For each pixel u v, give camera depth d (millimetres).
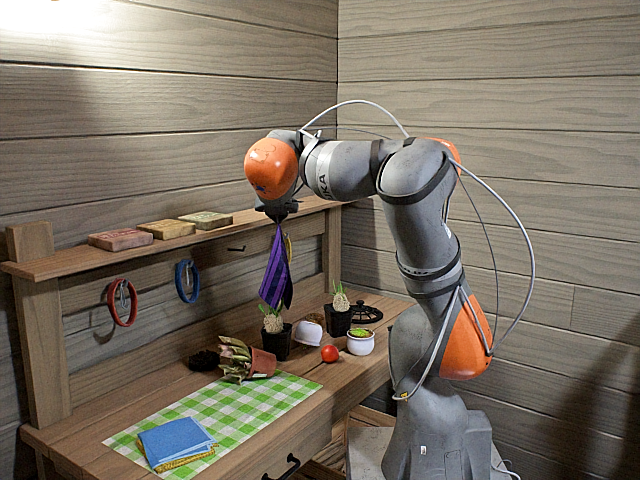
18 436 1369
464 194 2042
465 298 1180
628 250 1760
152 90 1546
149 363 1607
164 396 1491
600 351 1868
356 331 1742
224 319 1841
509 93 1881
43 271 1176
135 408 1431
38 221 1290
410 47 2056
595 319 1858
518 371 2050
